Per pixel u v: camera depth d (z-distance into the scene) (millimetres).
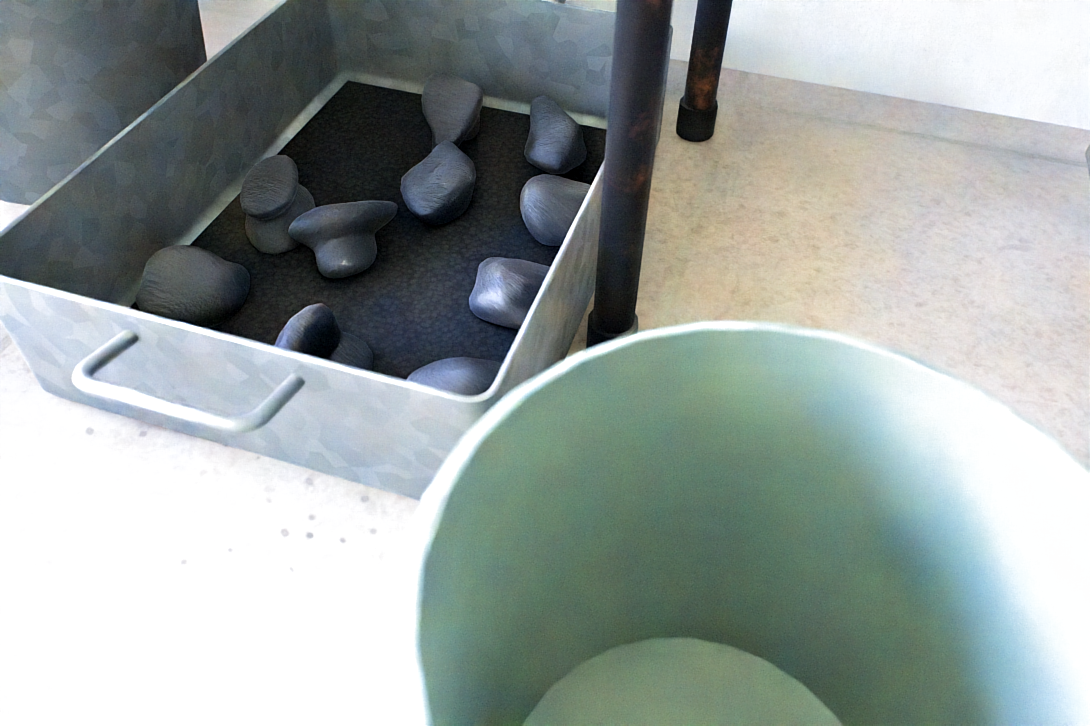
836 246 538
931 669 278
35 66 475
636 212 393
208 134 523
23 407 438
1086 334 489
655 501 292
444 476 207
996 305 504
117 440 425
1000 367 470
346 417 369
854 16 631
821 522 288
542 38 589
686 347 246
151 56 516
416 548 193
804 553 301
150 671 347
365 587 374
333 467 402
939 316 496
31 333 401
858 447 262
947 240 544
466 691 246
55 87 488
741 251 533
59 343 400
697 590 332
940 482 249
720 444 276
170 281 452
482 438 215
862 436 258
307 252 517
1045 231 552
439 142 578
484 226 537
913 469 254
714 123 612
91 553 382
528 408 228
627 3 325
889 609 287
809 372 251
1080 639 218
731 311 496
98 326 379
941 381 233
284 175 515
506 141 601
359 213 491
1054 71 615
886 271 523
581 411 247
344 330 473
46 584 372
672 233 544
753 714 335
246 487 408
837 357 245
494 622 264
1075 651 219
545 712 334
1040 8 590
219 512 398
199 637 357
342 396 359
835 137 622
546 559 281
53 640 355
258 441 406
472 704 255
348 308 484
